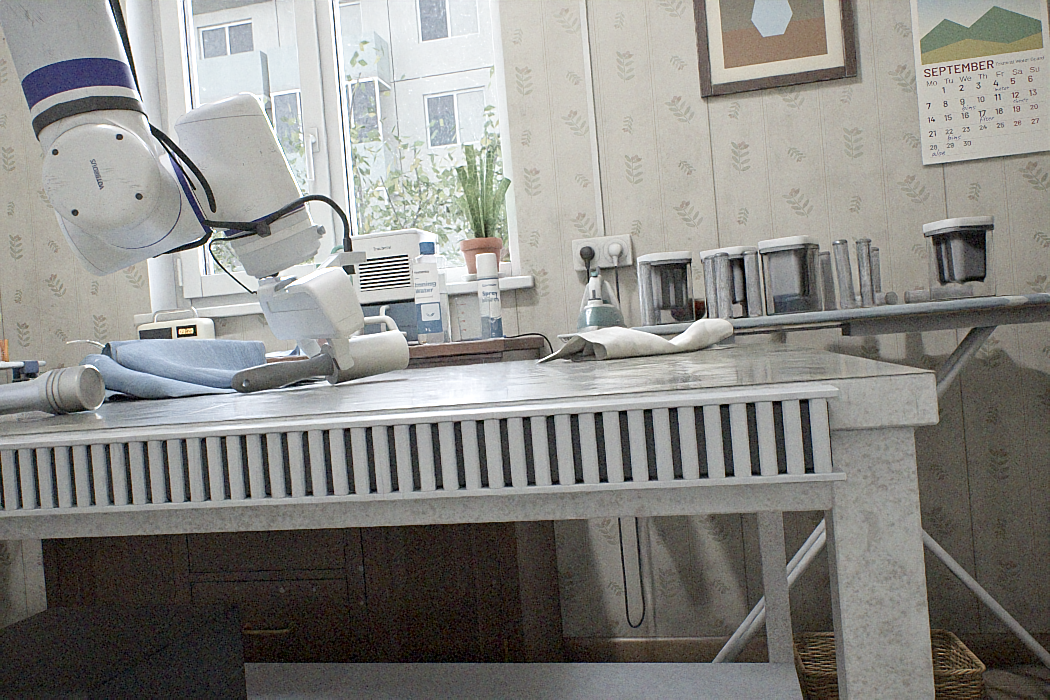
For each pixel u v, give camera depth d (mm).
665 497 470
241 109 954
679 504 469
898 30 2063
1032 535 2026
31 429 593
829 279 1989
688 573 2196
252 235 979
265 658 1959
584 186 2230
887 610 447
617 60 2206
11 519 562
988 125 2017
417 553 1878
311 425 470
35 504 513
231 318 2451
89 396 827
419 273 1972
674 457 432
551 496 484
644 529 2217
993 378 2036
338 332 975
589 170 2227
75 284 2556
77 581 2060
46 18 787
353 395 714
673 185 2183
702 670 1550
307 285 965
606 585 2241
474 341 1823
